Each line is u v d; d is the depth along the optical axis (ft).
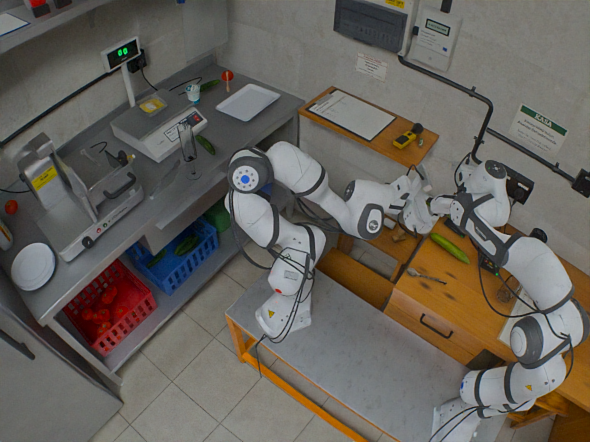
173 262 6.719
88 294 5.918
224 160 5.140
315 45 5.358
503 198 3.153
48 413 3.979
